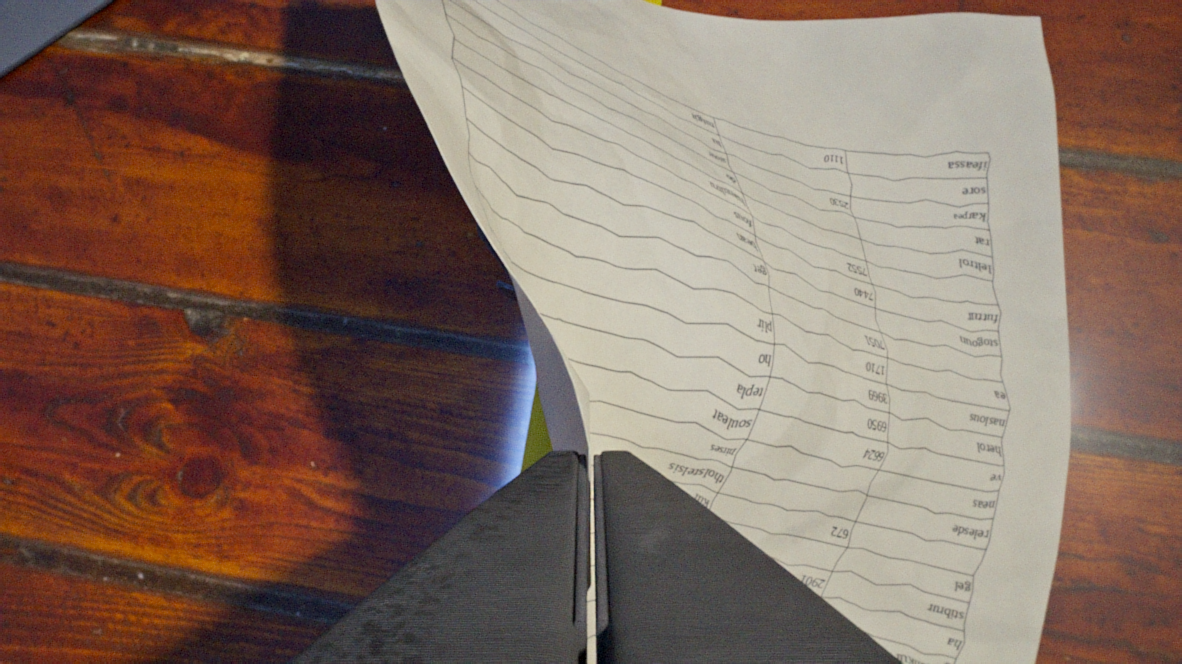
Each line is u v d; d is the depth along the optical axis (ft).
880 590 0.763
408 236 0.879
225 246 0.893
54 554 0.850
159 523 0.847
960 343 0.797
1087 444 0.790
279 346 0.869
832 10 0.885
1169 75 0.845
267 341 0.871
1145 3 0.860
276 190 0.900
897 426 0.734
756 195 0.747
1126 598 0.765
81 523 0.854
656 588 0.304
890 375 0.742
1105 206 0.827
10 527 0.859
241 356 0.871
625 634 0.282
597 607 0.299
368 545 0.827
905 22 0.870
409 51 0.498
